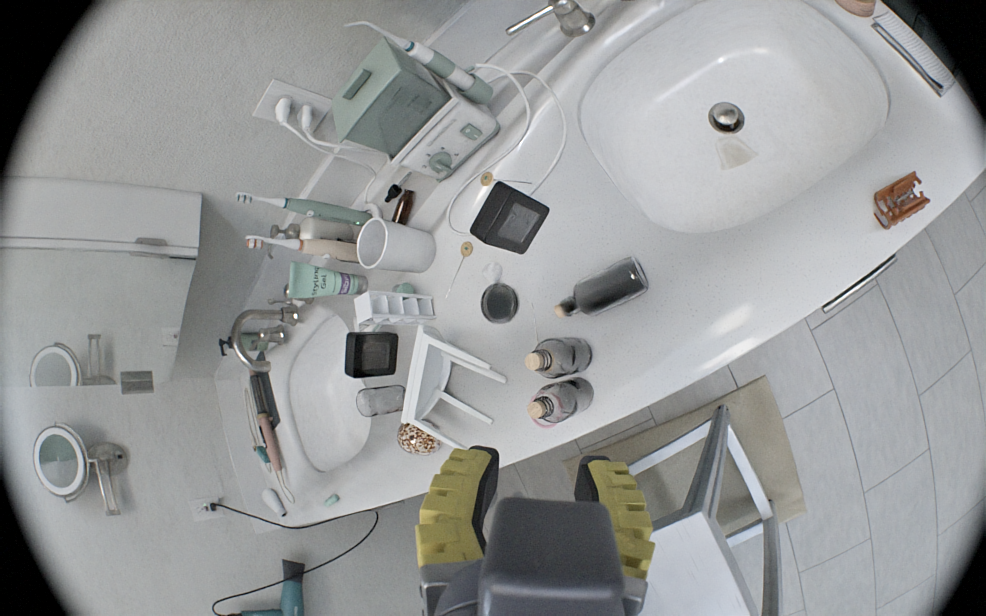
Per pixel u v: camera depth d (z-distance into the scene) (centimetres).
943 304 57.6
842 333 83.2
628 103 50.3
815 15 24.4
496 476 15.7
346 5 33.0
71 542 35.8
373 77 35.0
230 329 87.3
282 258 71.8
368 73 34.9
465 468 14.1
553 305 44.0
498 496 155.6
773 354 97.3
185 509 75.3
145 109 27.8
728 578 36.9
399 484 59.8
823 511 81.7
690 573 40.1
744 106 43.2
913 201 17.4
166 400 86.4
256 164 49.6
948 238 54.2
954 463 49.0
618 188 44.2
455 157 48.8
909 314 67.2
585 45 40.5
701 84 46.4
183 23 21.6
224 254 63.1
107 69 18.1
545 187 44.5
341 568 105.5
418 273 56.6
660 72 46.3
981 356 44.9
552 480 141.2
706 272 34.1
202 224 53.0
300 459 83.6
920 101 15.9
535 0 40.8
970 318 49.1
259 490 97.9
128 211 34.3
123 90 22.6
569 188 42.7
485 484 13.5
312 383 96.3
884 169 21.3
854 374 80.1
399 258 49.3
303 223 59.7
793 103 38.0
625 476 13.9
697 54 43.4
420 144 44.0
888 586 56.3
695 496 48.4
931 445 57.7
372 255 52.0
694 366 34.9
